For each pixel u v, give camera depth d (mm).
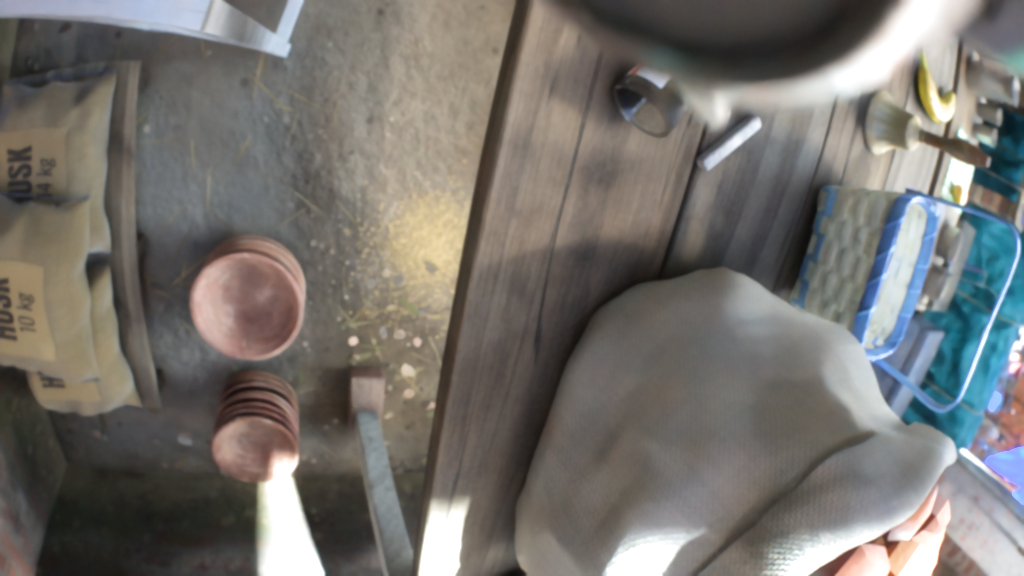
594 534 325
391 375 1544
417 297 1452
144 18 259
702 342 321
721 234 427
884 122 421
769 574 215
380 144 1203
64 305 696
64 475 1122
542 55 295
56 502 1008
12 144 577
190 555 1131
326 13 988
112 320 953
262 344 1132
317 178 1180
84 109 676
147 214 1024
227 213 1122
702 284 342
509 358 402
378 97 1143
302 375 1419
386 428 1636
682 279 364
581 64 307
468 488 459
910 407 2866
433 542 483
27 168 625
